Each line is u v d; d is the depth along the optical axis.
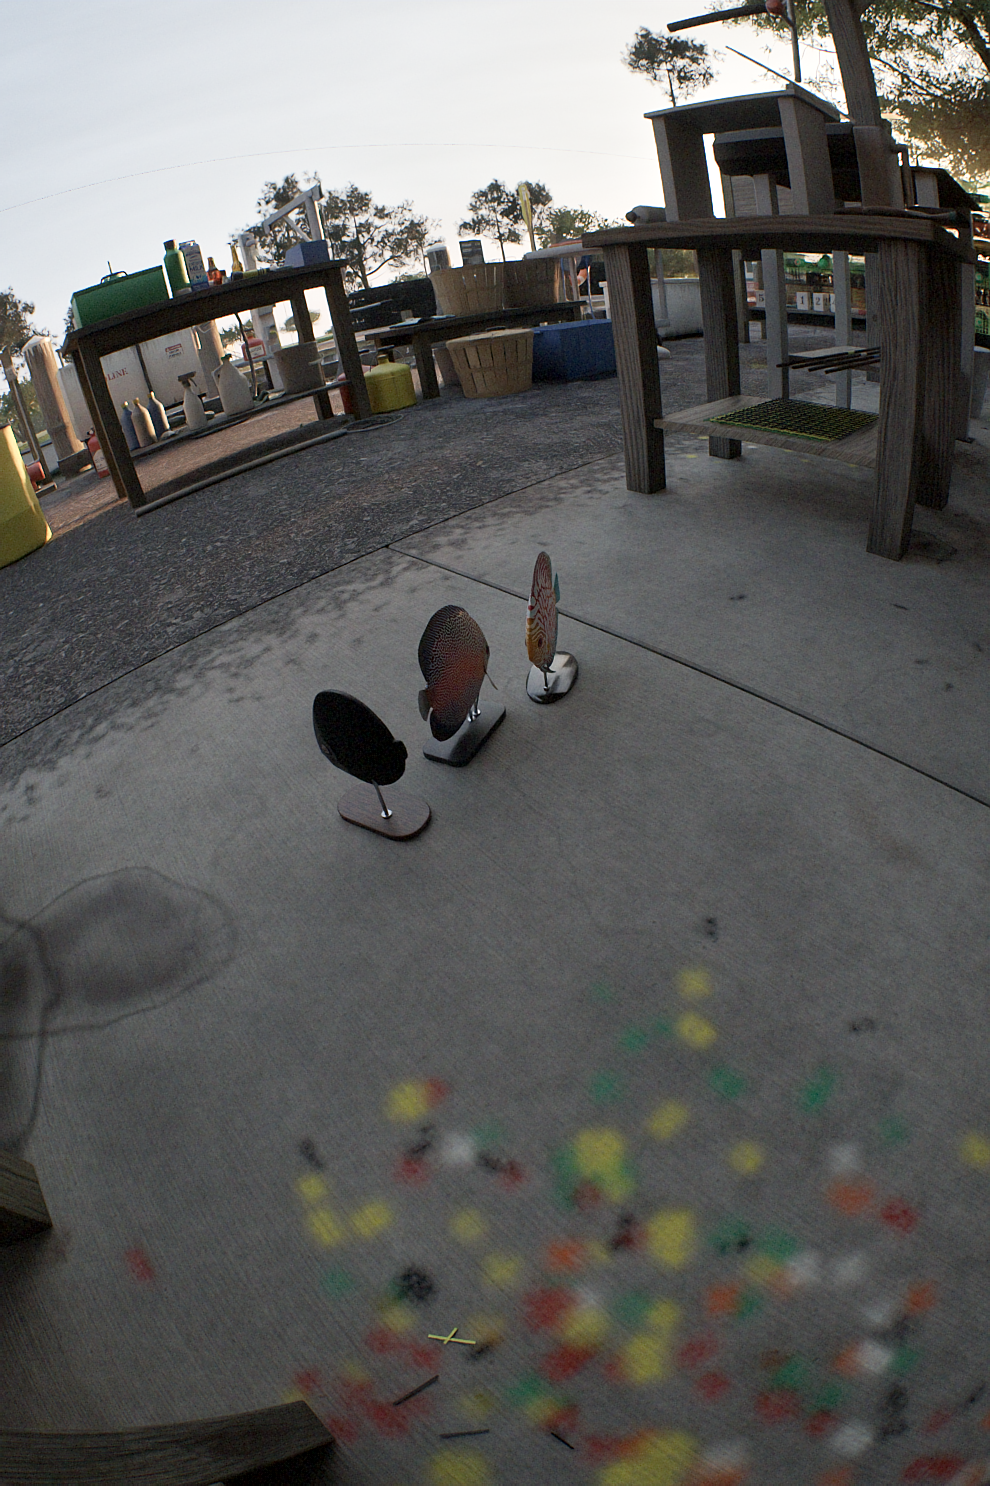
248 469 2.417
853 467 1.411
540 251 3.762
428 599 1.097
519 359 2.761
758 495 1.298
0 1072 0.435
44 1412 0.151
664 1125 0.369
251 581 1.332
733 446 1.531
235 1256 0.310
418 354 2.984
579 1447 0.176
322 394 3.133
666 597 0.973
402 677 0.904
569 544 1.199
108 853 0.689
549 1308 0.270
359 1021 0.481
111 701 1.005
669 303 4.292
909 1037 0.367
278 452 2.473
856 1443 0.120
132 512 2.314
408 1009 0.485
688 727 0.717
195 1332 0.252
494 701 0.821
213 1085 0.436
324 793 0.726
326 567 1.311
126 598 1.431
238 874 0.638
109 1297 0.265
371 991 0.504
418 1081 0.430
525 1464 0.168
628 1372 0.220
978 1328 0.155
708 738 0.695
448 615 0.691
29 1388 0.167
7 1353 0.190
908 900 0.466
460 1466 0.170
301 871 0.631
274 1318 0.270
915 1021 0.376
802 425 1.092
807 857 0.535
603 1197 0.333
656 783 0.654
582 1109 0.392
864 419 1.120
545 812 0.648
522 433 2.068
